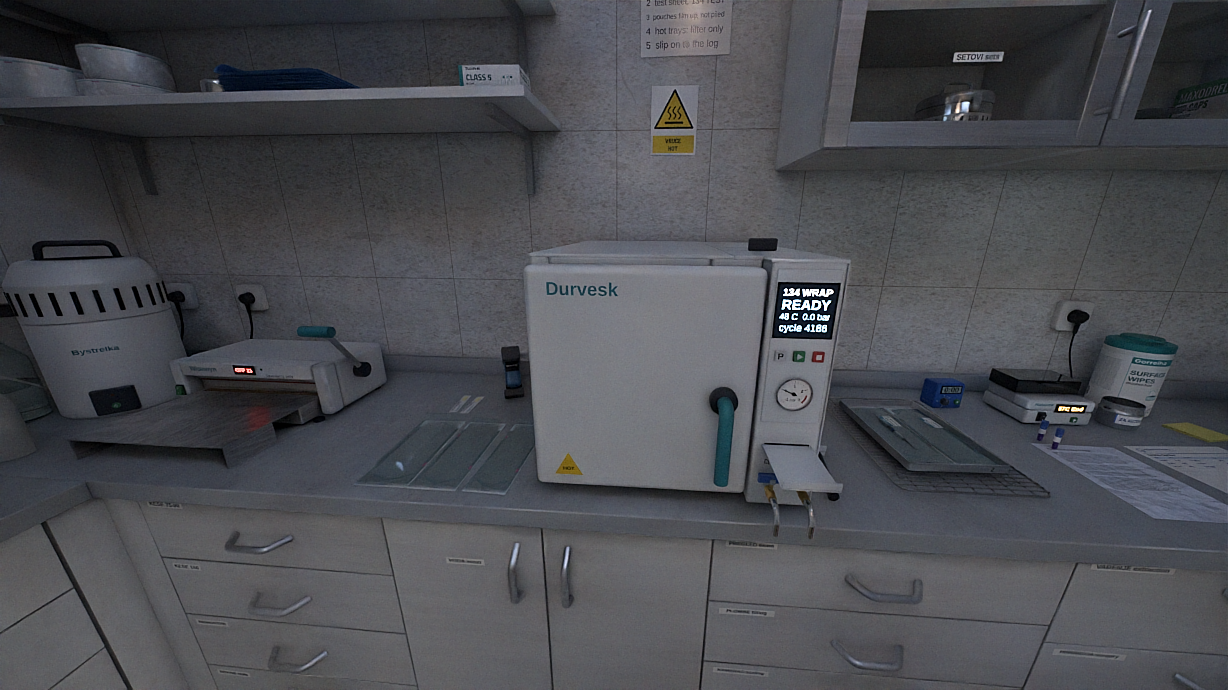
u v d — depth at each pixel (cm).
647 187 108.0
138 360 97.7
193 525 76.4
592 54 99.9
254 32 104.7
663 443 63.7
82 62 89.1
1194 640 65.5
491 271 118.3
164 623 85.6
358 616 80.0
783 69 97.5
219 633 85.1
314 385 99.2
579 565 71.4
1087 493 71.0
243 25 103.5
